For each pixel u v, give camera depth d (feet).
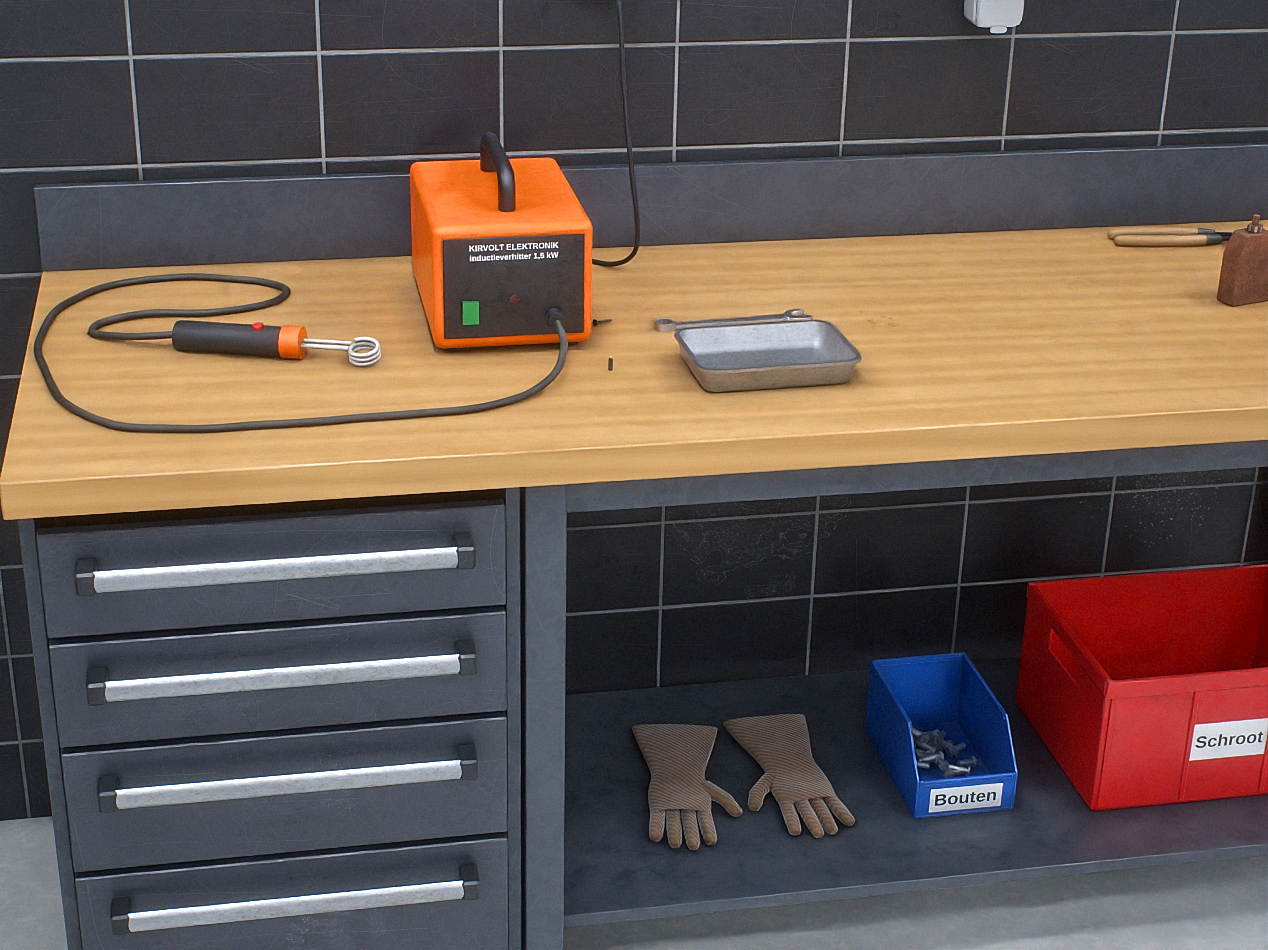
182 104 9.060
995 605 11.009
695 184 9.612
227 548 7.475
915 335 8.668
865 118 9.709
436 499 8.548
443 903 8.316
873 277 9.348
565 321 8.348
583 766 9.873
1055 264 9.573
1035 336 8.687
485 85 9.288
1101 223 10.108
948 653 11.080
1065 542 10.928
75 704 7.619
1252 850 9.395
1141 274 9.465
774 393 8.041
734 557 10.571
